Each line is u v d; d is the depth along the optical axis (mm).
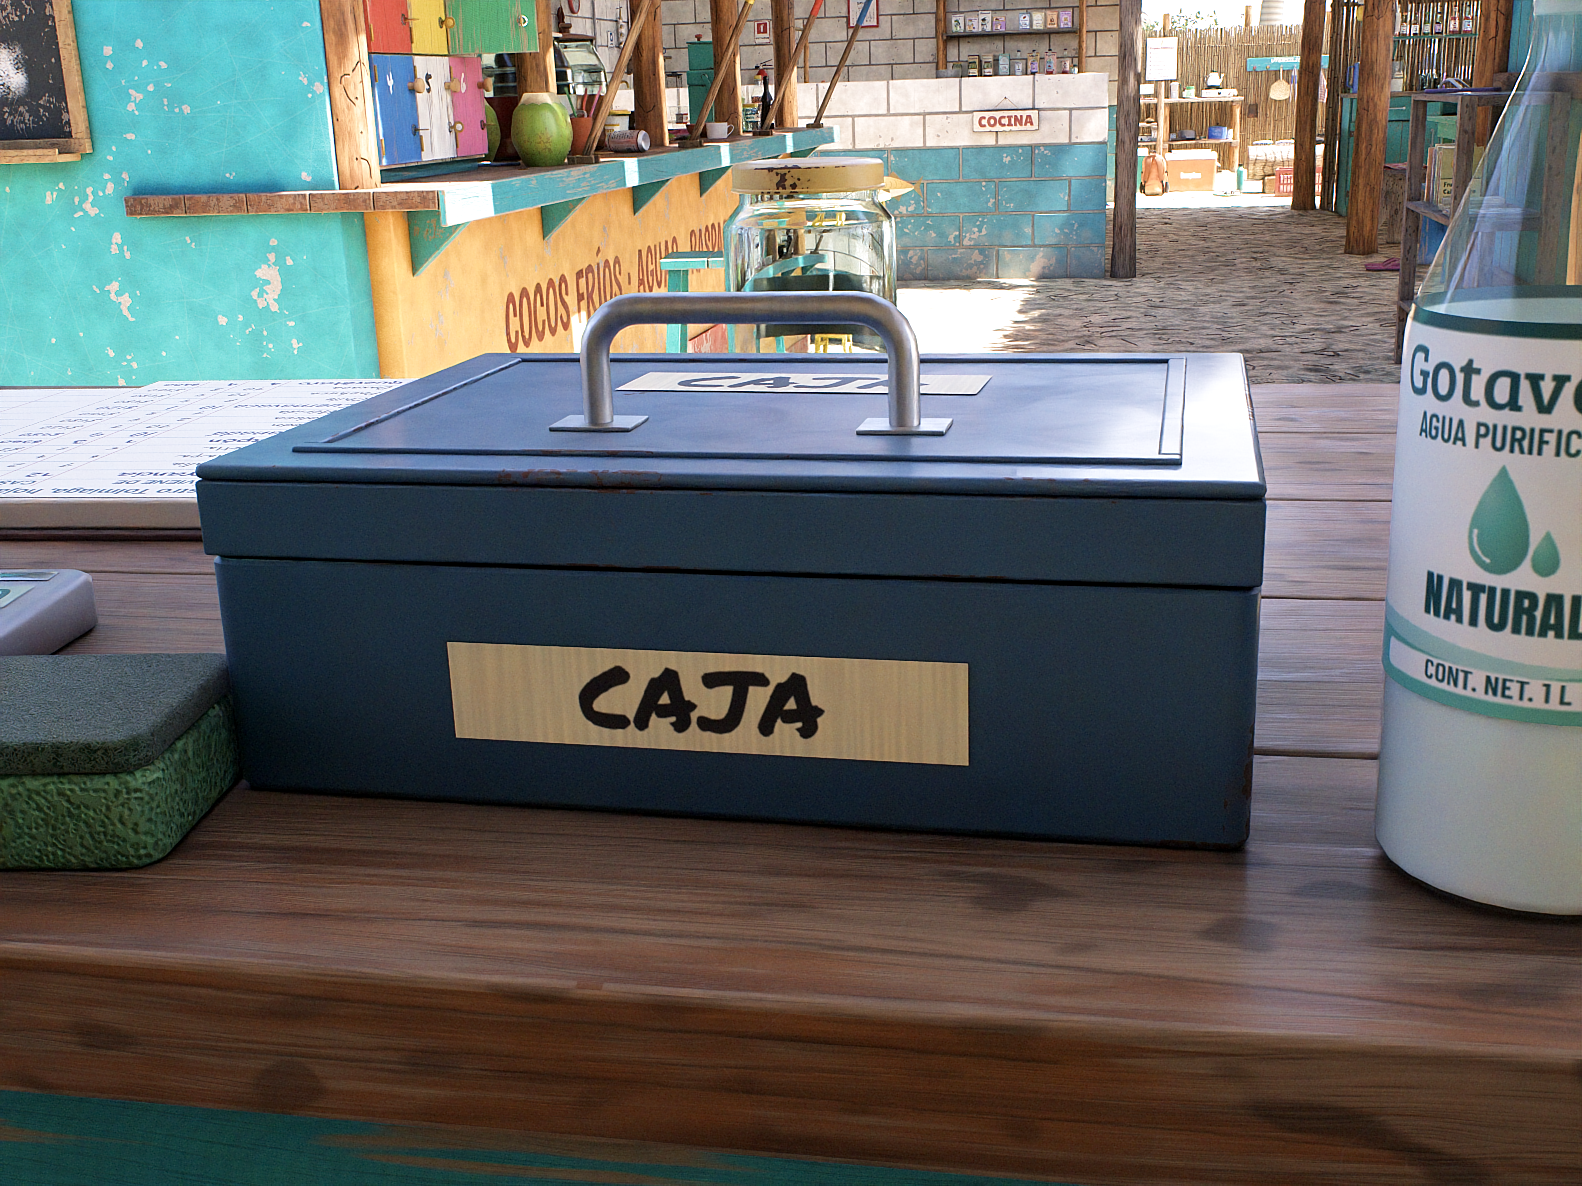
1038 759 382
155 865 393
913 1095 325
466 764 416
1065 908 357
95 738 383
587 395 435
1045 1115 321
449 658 408
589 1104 340
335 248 3539
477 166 4317
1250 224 12619
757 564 384
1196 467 370
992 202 9501
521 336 4412
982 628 376
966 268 9633
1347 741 441
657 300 424
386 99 3700
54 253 3664
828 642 385
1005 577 372
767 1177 374
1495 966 328
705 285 6323
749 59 15527
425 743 417
